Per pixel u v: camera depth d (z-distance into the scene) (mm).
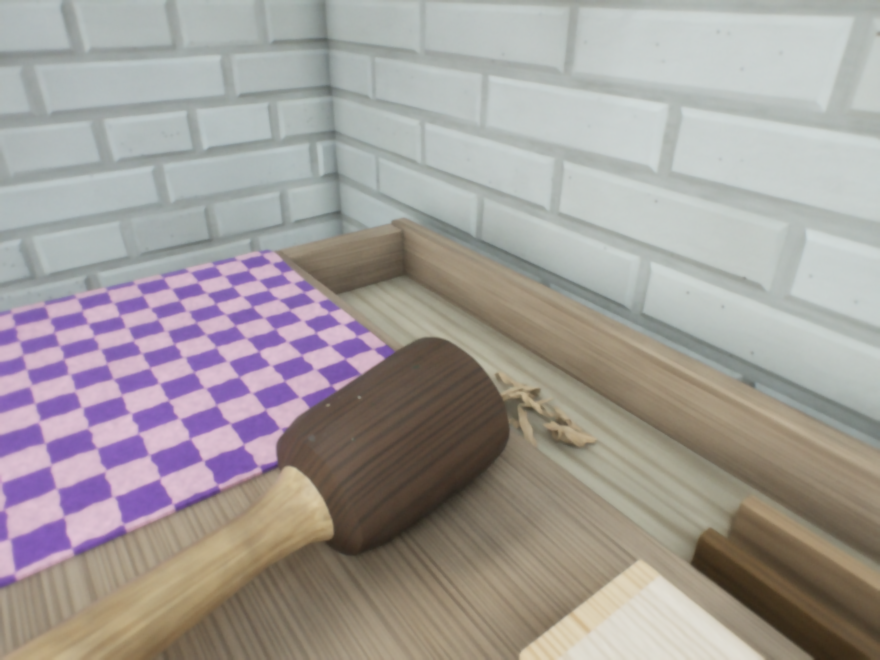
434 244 678
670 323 507
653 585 241
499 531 323
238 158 830
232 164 829
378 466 274
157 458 368
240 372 450
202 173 810
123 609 228
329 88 871
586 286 573
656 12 441
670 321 507
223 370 452
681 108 447
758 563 336
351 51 795
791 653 264
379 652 264
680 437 474
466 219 694
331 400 300
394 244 724
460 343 609
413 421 290
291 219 918
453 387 309
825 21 358
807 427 394
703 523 406
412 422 290
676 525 404
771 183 408
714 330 476
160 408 411
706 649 217
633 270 524
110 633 222
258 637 270
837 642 301
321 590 291
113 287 568
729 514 413
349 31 780
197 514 333
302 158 886
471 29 597
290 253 657
